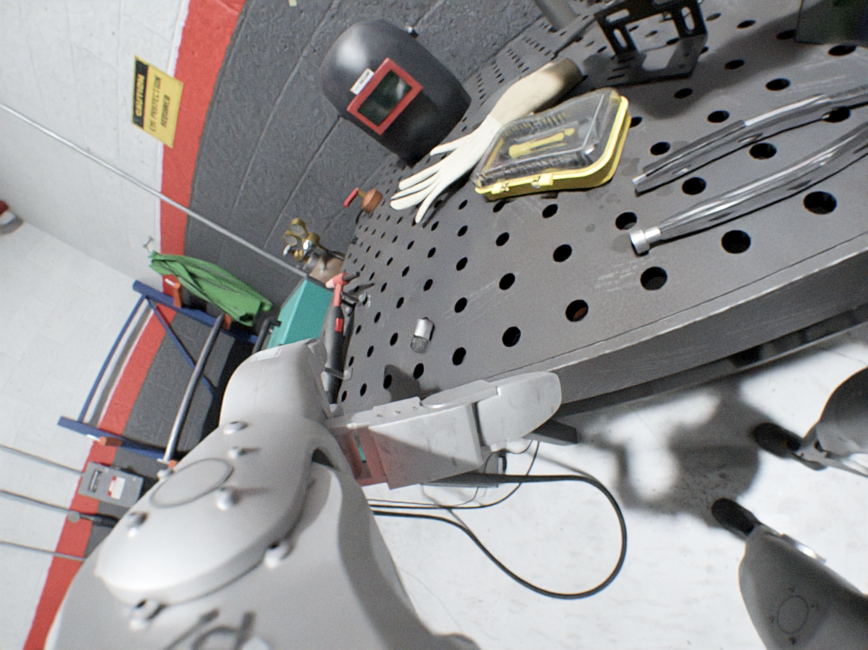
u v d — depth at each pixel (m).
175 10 0.429
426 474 0.095
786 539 0.238
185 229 1.160
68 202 0.920
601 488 0.760
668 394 0.771
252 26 0.515
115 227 1.109
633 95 0.201
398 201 0.403
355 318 0.440
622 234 0.166
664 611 0.478
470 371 0.217
